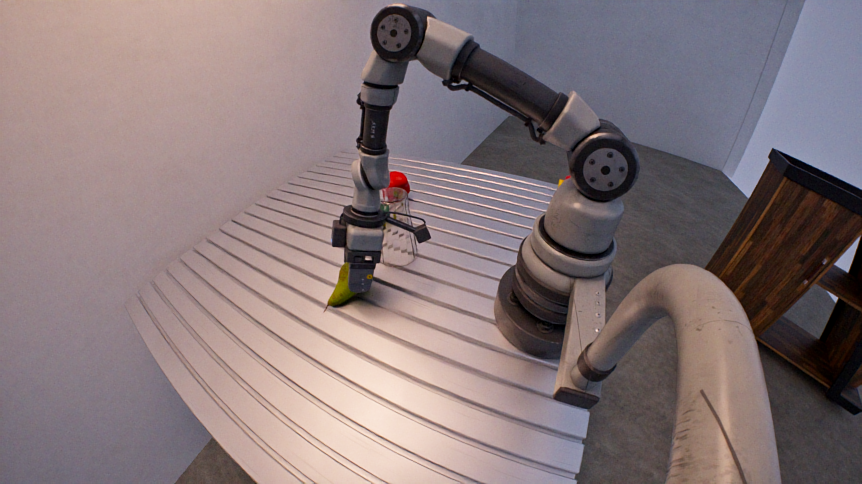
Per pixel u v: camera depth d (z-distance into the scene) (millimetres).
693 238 1790
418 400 344
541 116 254
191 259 576
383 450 292
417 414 329
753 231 842
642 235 1832
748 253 889
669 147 3478
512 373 369
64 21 231
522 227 646
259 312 458
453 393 351
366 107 321
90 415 416
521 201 730
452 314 456
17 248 264
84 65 299
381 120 334
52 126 283
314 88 957
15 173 240
